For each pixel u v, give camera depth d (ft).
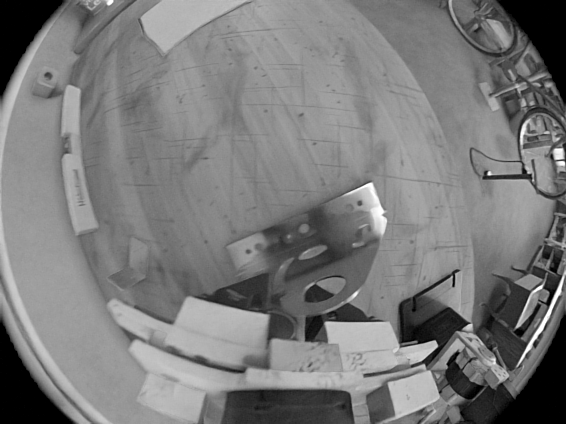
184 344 0.203
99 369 0.541
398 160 0.744
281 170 0.782
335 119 0.749
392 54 0.689
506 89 2.000
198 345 0.209
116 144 0.824
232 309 0.289
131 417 0.443
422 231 0.762
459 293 0.737
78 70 0.806
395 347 0.249
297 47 0.724
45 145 0.651
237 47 0.740
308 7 0.687
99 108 0.816
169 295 0.873
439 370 0.521
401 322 0.806
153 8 0.710
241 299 0.336
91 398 0.297
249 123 0.773
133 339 0.950
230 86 0.762
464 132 3.230
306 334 0.377
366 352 0.239
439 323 0.686
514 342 1.626
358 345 0.256
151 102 0.790
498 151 3.122
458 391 0.270
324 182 0.775
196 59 0.756
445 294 0.744
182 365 0.175
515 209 3.182
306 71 0.735
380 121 0.735
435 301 0.750
